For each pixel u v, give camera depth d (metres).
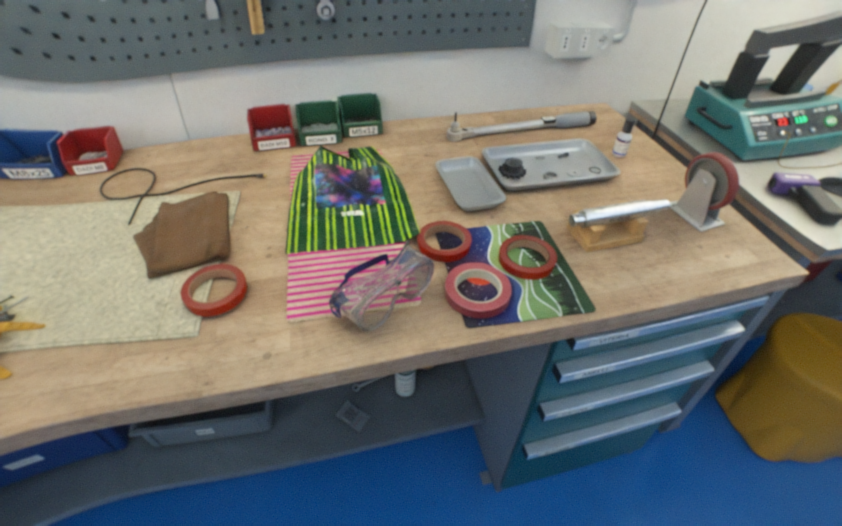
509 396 1.139
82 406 0.594
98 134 1.060
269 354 0.674
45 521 1.138
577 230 0.891
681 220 0.958
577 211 0.884
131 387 0.620
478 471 1.439
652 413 1.204
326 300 0.752
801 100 1.185
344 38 1.098
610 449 1.345
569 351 0.873
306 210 0.929
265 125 1.168
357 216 0.918
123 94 1.050
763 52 1.120
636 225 0.872
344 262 0.822
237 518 1.298
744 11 1.331
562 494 1.389
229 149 1.122
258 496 1.352
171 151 1.112
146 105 1.084
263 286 0.777
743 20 1.350
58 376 0.627
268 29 1.037
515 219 0.942
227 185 1.003
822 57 1.175
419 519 1.326
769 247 0.902
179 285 0.766
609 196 1.016
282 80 1.141
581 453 1.296
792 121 1.162
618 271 0.833
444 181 1.004
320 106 1.173
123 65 0.996
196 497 1.334
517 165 1.043
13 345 0.662
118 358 0.655
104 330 0.687
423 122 1.264
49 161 1.035
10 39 0.938
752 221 1.099
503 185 1.022
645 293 0.793
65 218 0.896
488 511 1.348
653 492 1.390
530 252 0.861
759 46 1.105
